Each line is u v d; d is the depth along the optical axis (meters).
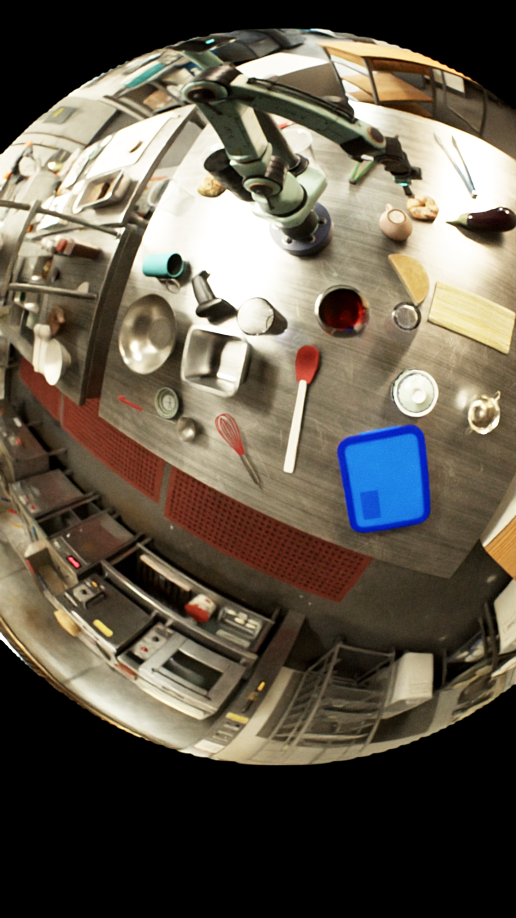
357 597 1.671
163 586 1.919
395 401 0.683
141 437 0.961
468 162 0.523
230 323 0.816
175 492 2.016
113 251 0.899
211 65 0.151
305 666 1.821
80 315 0.980
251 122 0.272
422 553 0.706
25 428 2.271
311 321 0.748
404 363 0.688
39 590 1.266
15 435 1.971
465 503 0.660
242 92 0.179
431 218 0.599
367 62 0.447
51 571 1.466
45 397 2.546
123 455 2.143
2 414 2.186
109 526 2.002
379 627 1.638
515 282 0.556
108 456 2.220
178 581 1.887
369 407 0.725
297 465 0.796
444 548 0.684
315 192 0.531
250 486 0.846
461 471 0.660
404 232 0.593
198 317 0.846
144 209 1.530
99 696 0.580
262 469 0.828
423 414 0.621
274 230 0.703
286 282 0.756
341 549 1.664
